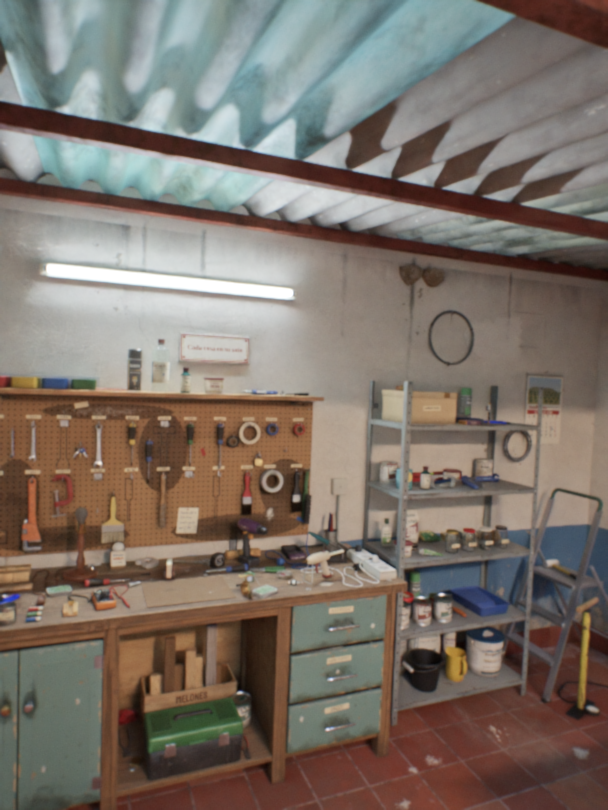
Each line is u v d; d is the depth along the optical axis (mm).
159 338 2685
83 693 2054
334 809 2261
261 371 2888
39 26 1044
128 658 2687
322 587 2433
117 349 2615
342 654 2459
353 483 3130
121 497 2638
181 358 2717
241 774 2444
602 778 2500
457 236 2917
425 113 1335
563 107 1201
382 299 3132
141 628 2141
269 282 2877
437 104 1284
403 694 2950
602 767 2574
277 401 2906
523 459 3539
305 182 1760
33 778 2005
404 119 1408
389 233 2916
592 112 1286
